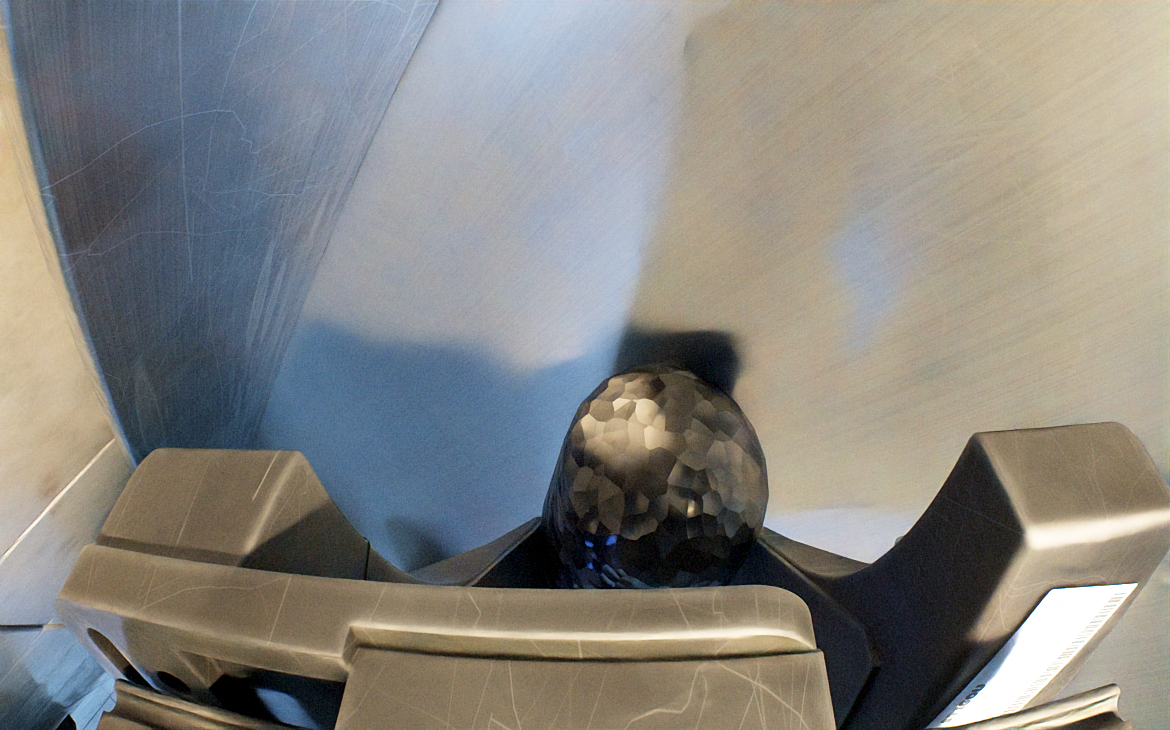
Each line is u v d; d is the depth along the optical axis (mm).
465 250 160
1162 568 89
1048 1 62
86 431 183
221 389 215
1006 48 69
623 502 107
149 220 88
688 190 114
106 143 63
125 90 60
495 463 213
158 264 102
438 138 143
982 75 73
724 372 134
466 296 171
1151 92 58
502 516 233
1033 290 84
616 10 101
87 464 207
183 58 66
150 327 118
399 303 192
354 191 174
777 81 93
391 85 135
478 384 192
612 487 109
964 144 80
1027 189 77
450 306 177
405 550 326
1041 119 71
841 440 125
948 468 112
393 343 208
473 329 177
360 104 130
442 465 238
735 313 124
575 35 109
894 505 126
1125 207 68
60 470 181
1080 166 70
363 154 158
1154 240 67
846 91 87
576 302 148
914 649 52
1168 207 63
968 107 77
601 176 124
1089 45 61
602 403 119
